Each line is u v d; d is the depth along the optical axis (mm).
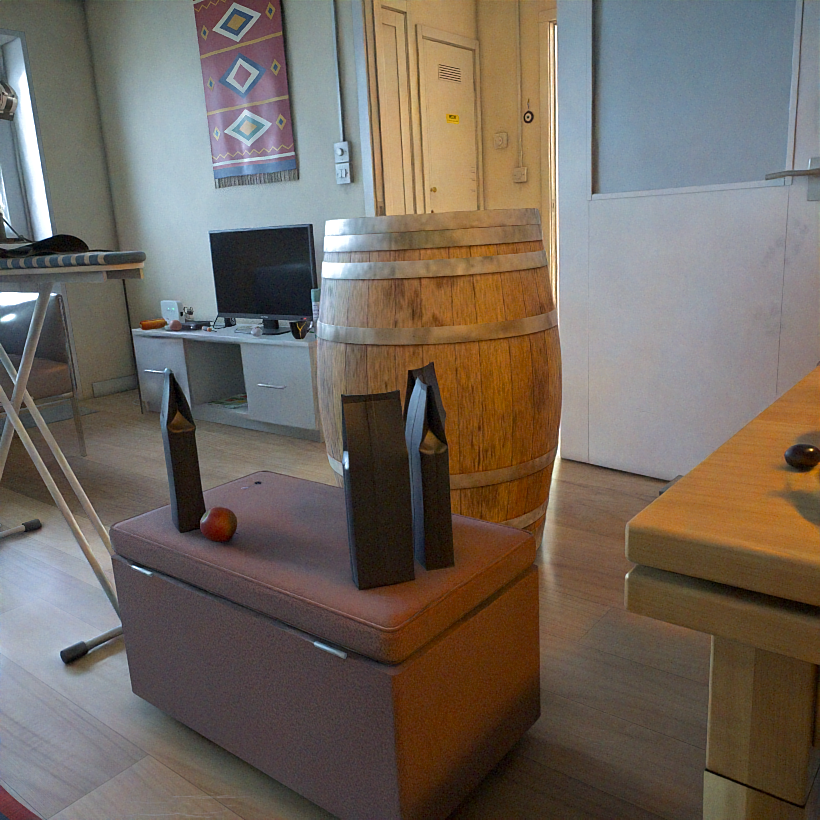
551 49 4447
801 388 689
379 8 3218
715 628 391
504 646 1235
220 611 1243
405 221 1792
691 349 2458
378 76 3240
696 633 1674
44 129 4268
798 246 2160
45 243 1706
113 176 4563
